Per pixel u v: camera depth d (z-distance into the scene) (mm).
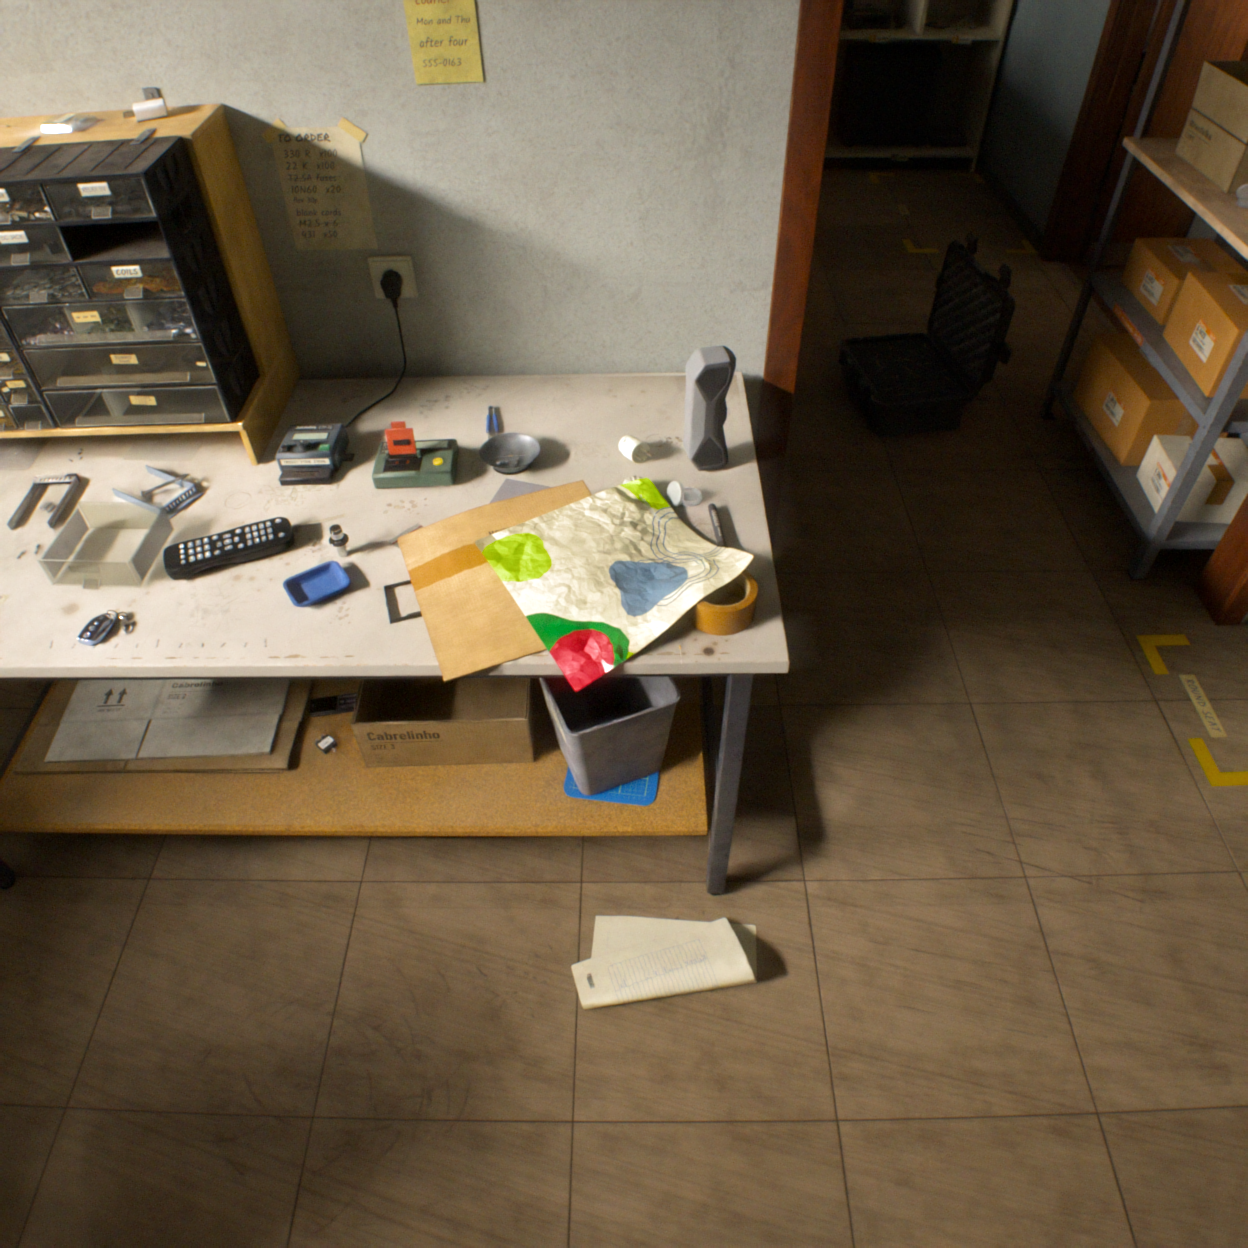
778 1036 1624
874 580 2434
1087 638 2274
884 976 1694
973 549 2513
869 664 2230
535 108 1446
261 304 1604
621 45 1378
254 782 1803
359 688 1784
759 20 1351
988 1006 1649
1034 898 1793
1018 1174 1454
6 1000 1685
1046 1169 1457
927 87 4239
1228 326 2041
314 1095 1567
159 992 1696
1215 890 1790
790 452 2837
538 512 1432
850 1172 1466
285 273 1650
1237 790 1951
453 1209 1441
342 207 1561
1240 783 1962
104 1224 1424
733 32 1363
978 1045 1601
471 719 1727
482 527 1409
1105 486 2696
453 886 1843
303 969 1727
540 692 1949
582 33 1366
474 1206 1444
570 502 1448
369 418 1688
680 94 1429
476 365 1789
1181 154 2213
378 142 1484
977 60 4286
